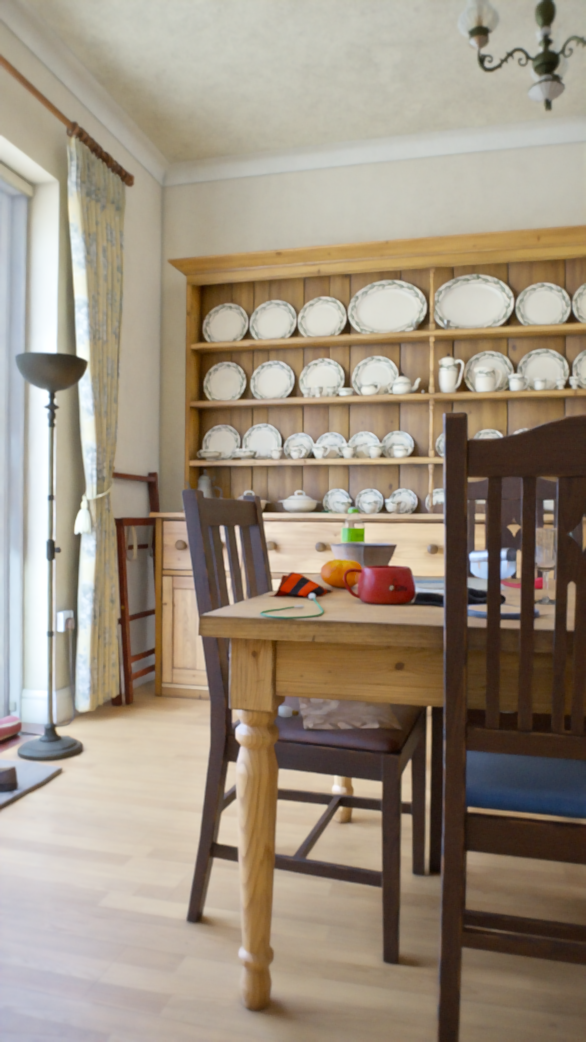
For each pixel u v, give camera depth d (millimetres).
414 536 3501
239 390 4118
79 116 3421
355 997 1408
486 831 1198
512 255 3630
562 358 3717
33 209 3298
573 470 1084
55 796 2431
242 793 1358
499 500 1125
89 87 3424
